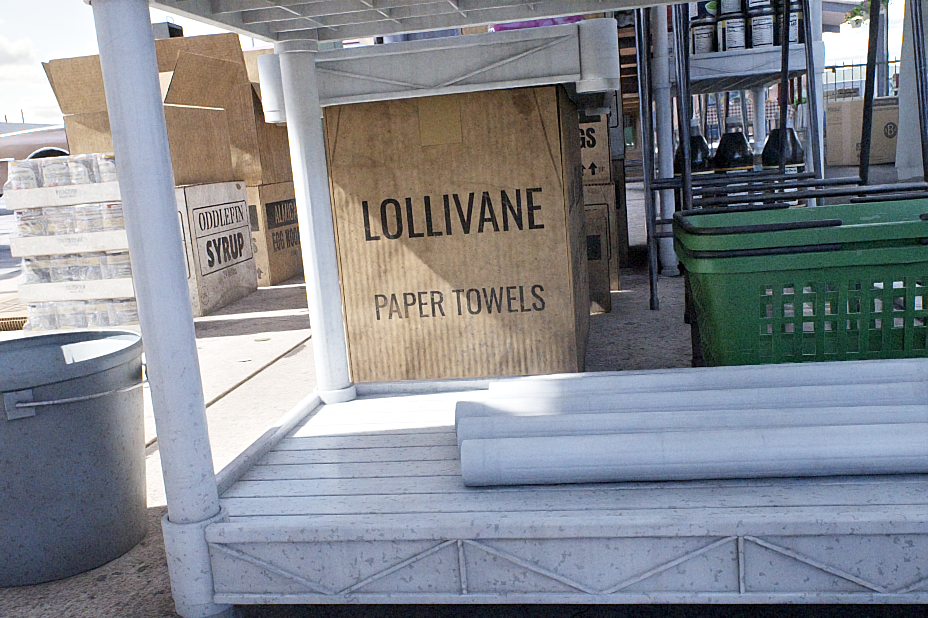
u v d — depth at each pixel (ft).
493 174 3.367
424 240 3.455
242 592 2.154
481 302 3.465
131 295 6.392
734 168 7.949
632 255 9.036
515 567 2.034
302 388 4.721
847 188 4.261
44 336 3.118
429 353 3.535
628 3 2.984
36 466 2.554
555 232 3.374
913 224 3.172
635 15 6.194
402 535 2.047
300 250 9.840
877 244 3.249
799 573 1.936
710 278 3.390
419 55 3.224
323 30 3.155
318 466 2.612
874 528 1.879
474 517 2.150
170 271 2.058
